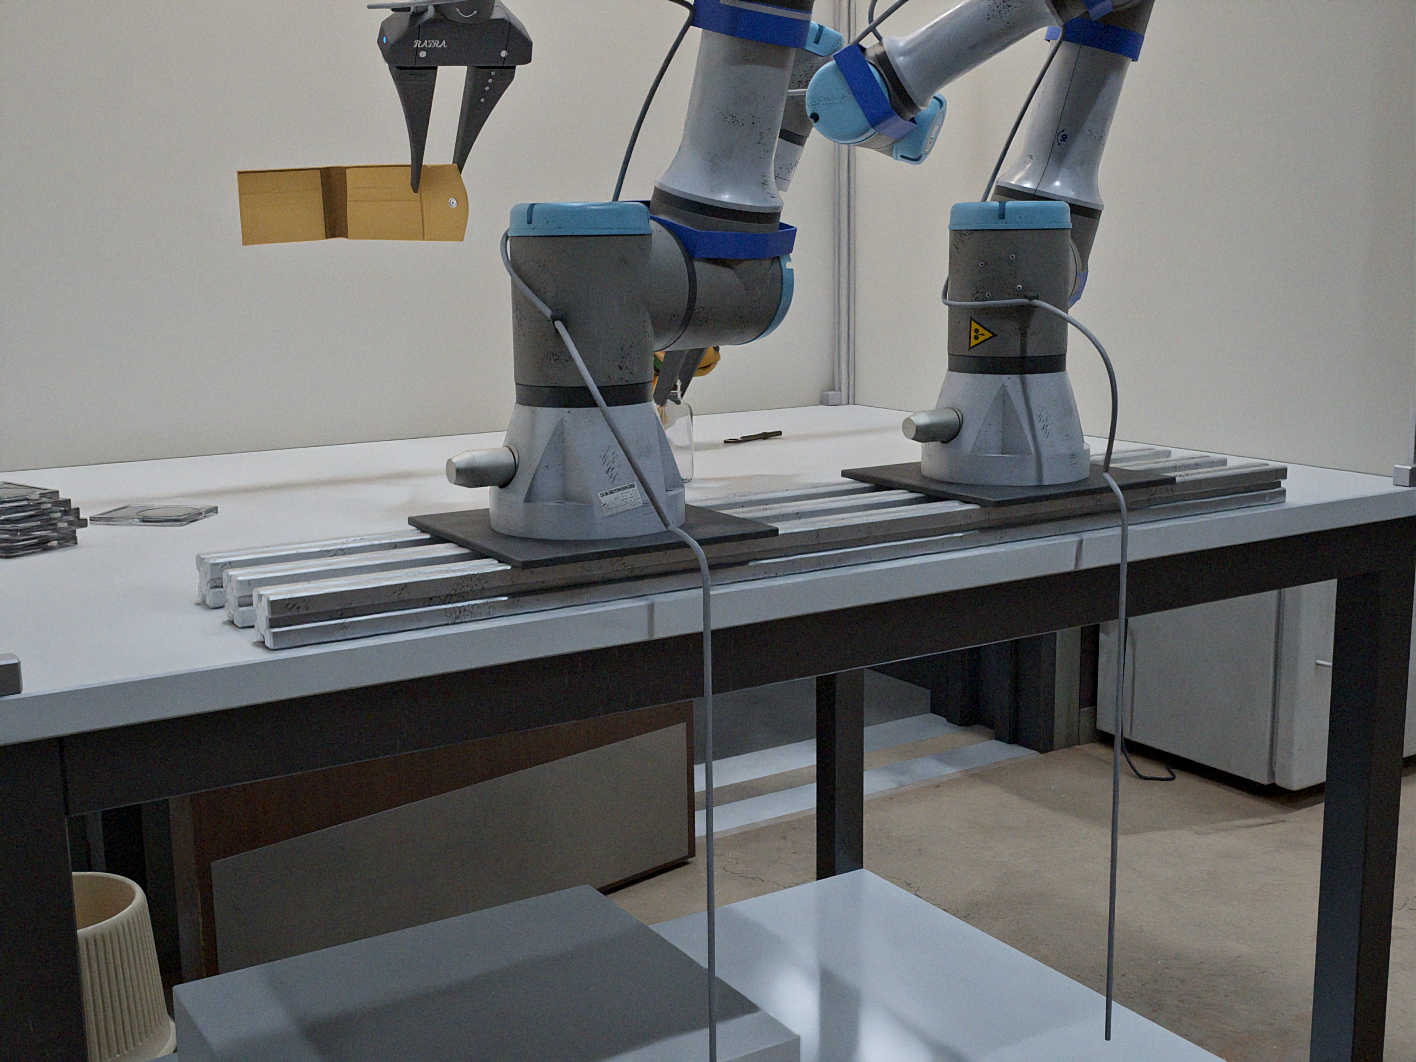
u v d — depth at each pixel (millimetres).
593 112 1866
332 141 1712
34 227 1571
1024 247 1172
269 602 878
